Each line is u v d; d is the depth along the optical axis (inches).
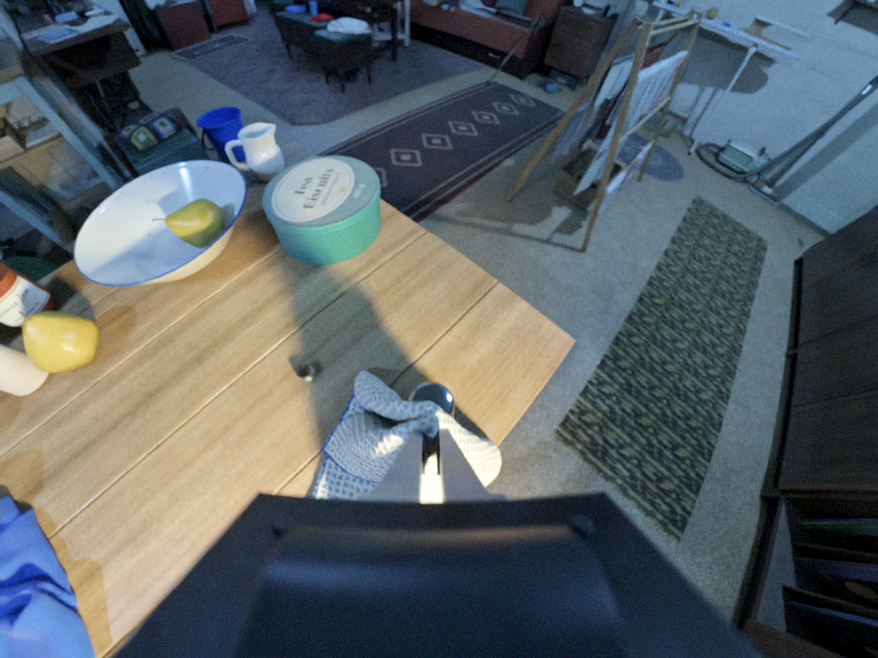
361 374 13.18
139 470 10.93
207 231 15.28
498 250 57.76
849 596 27.33
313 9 84.17
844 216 67.99
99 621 8.22
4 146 36.16
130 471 10.86
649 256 61.15
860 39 55.38
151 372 13.07
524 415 42.79
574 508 3.30
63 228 48.30
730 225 70.68
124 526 9.84
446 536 2.22
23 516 9.04
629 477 38.79
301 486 11.45
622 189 72.82
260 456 11.84
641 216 67.93
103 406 12.01
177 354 13.66
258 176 19.72
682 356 49.15
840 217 68.77
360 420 11.33
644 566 2.35
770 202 80.43
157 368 13.20
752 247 67.09
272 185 15.75
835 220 69.80
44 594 7.52
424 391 9.85
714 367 48.49
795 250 69.22
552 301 52.91
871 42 54.42
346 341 14.78
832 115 67.02
